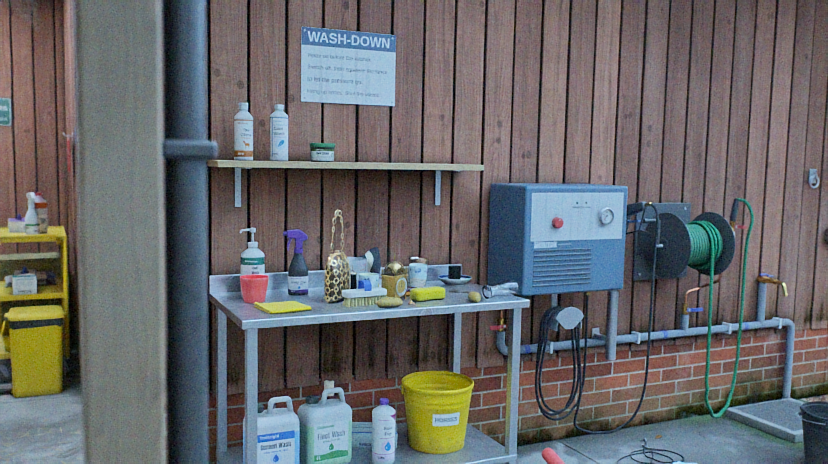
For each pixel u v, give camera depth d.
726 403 4.136
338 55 3.229
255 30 3.076
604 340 3.882
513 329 3.074
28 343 4.416
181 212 1.268
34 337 4.425
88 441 1.215
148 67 1.197
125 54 1.181
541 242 3.378
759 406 4.420
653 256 3.563
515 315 3.070
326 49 3.204
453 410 3.099
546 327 3.536
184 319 1.287
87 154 1.172
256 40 3.082
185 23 1.240
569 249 3.442
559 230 3.411
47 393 4.492
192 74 1.253
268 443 2.820
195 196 1.275
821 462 3.579
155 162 1.215
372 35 3.285
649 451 3.783
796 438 3.958
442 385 3.348
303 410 2.958
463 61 3.491
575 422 3.598
